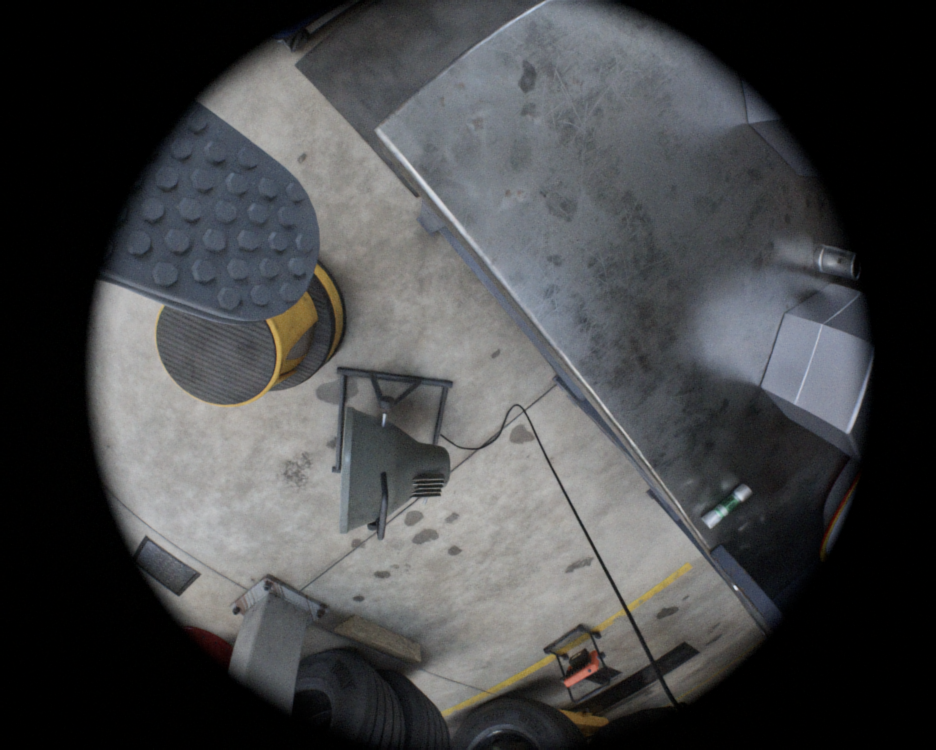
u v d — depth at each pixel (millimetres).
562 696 2226
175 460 1091
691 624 2140
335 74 783
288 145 832
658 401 252
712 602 2074
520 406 1131
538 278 203
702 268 218
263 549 1289
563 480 1400
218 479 1145
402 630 1605
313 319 853
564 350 223
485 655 1809
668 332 232
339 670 1355
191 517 1183
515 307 230
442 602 1565
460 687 1923
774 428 289
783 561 397
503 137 172
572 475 1399
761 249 221
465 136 169
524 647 1840
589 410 985
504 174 179
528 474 1358
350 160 874
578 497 1450
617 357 232
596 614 1831
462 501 1353
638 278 214
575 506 1467
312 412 1115
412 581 1478
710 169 195
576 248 200
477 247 191
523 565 1555
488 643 1764
